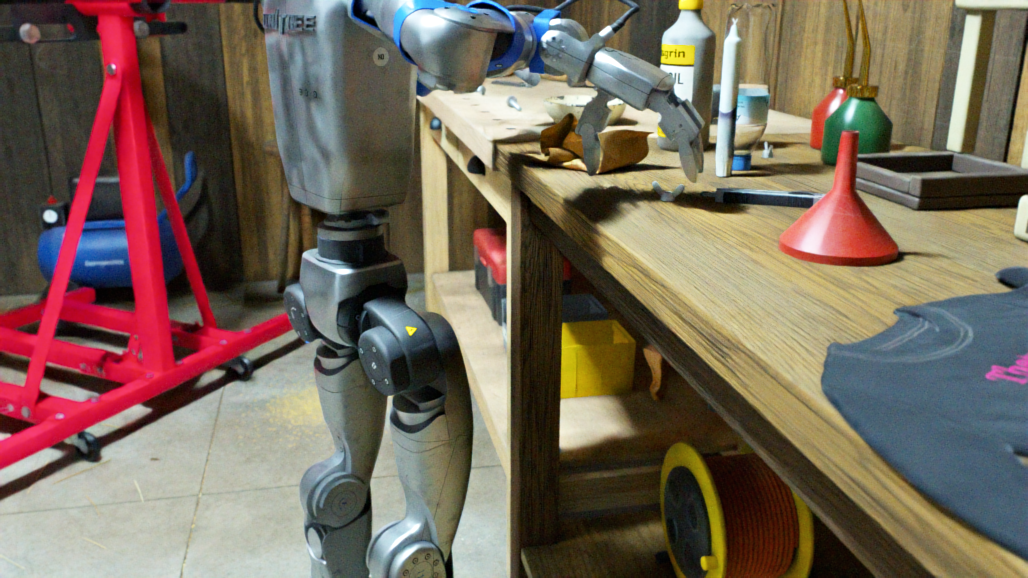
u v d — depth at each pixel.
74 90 3.315
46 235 3.202
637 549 1.549
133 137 2.243
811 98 1.665
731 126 1.112
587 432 1.863
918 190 0.949
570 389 2.012
